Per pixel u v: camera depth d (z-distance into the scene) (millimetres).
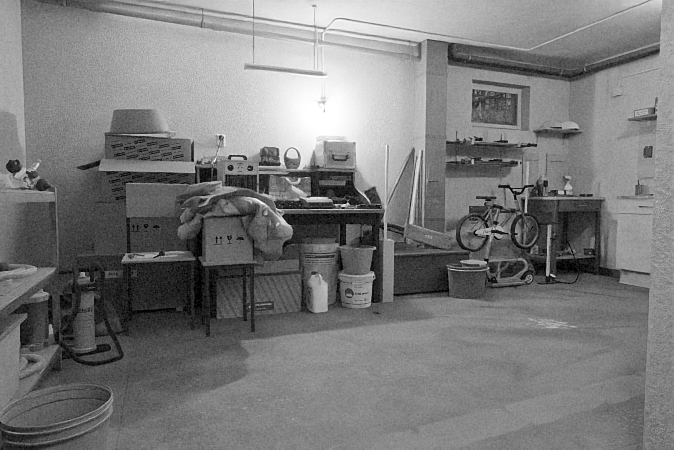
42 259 3370
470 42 4346
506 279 4330
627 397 1882
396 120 4423
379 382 2032
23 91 3270
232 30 3671
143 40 3546
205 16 3709
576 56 4761
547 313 3269
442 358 2340
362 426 1639
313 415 1721
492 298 3756
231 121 3832
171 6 3553
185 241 3331
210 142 3777
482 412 1748
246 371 2155
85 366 2212
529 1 3440
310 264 3459
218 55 3764
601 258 4911
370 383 2020
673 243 907
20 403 1298
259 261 2792
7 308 1436
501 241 4993
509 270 5057
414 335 2732
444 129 4377
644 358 2351
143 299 3203
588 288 4192
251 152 3910
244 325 2934
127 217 2993
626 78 4615
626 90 4617
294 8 3582
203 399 1854
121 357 2303
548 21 3826
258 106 3911
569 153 5269
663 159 922
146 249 3234
